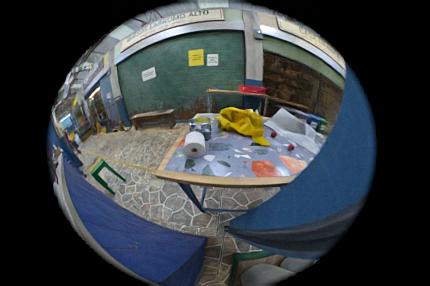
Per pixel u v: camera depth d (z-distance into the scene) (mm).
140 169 1172
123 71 1319
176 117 2385
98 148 1651
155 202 809
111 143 1808
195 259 160
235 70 1458
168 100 2057
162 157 1379
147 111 2288
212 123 449
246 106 1877
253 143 317
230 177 217
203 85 1770
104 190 767
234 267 240
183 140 342
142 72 1466
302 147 289
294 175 197
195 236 499
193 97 1987
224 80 1640
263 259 182
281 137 347
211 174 224
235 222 463
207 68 1479
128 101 2043
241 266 170
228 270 233
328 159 57
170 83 1751
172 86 1803
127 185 928
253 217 241
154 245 138
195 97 1984
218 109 2129
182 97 1989
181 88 1836
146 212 694
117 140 1907
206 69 1497
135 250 63
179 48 1114
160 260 65
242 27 582
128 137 1976
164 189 953
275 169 223
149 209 730
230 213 742
